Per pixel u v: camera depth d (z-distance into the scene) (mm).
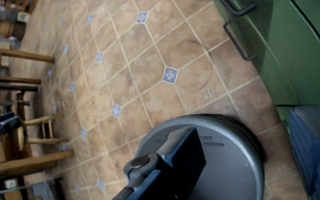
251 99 660
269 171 604
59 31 1627
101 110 1159
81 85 1307
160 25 907
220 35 730
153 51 929
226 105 718
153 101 924
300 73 159
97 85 1188
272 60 261
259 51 329
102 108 1153
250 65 661
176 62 853
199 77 788
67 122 1438
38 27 2133
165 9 890
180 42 841
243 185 438
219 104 736
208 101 763
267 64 320
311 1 71
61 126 1509
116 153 1077
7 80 1476
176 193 62
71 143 1402
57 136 1568
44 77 1800
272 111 611
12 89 1639
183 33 832
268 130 619
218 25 733
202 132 514
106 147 1131
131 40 1019
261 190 410
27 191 2645
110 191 1121
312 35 93
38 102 1909
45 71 1789
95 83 1202
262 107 634
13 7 2347
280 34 160
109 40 1133
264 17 178
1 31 2306
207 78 767
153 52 929
